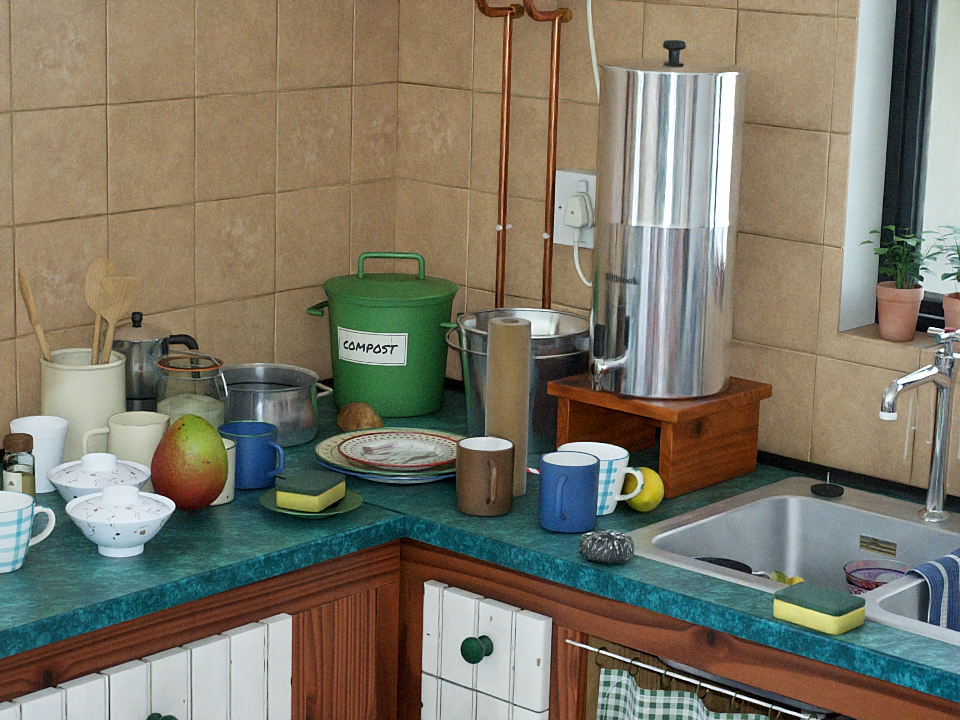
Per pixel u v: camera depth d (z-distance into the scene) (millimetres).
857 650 2507
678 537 2932
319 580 2901
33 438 2986
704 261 3057
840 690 2577
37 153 3135
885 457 3147
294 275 3573
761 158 3213
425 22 3619
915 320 3122
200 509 2964
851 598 2575
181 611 2718
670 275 3050
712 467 3147
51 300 3200
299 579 2871
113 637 2638
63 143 3168
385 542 2948
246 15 3396
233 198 3443
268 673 2827
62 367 3070
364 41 3604
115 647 2644
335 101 3577
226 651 2762
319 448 3180
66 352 3172
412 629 3048
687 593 2675
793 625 2570
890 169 3188
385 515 2962
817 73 3126
